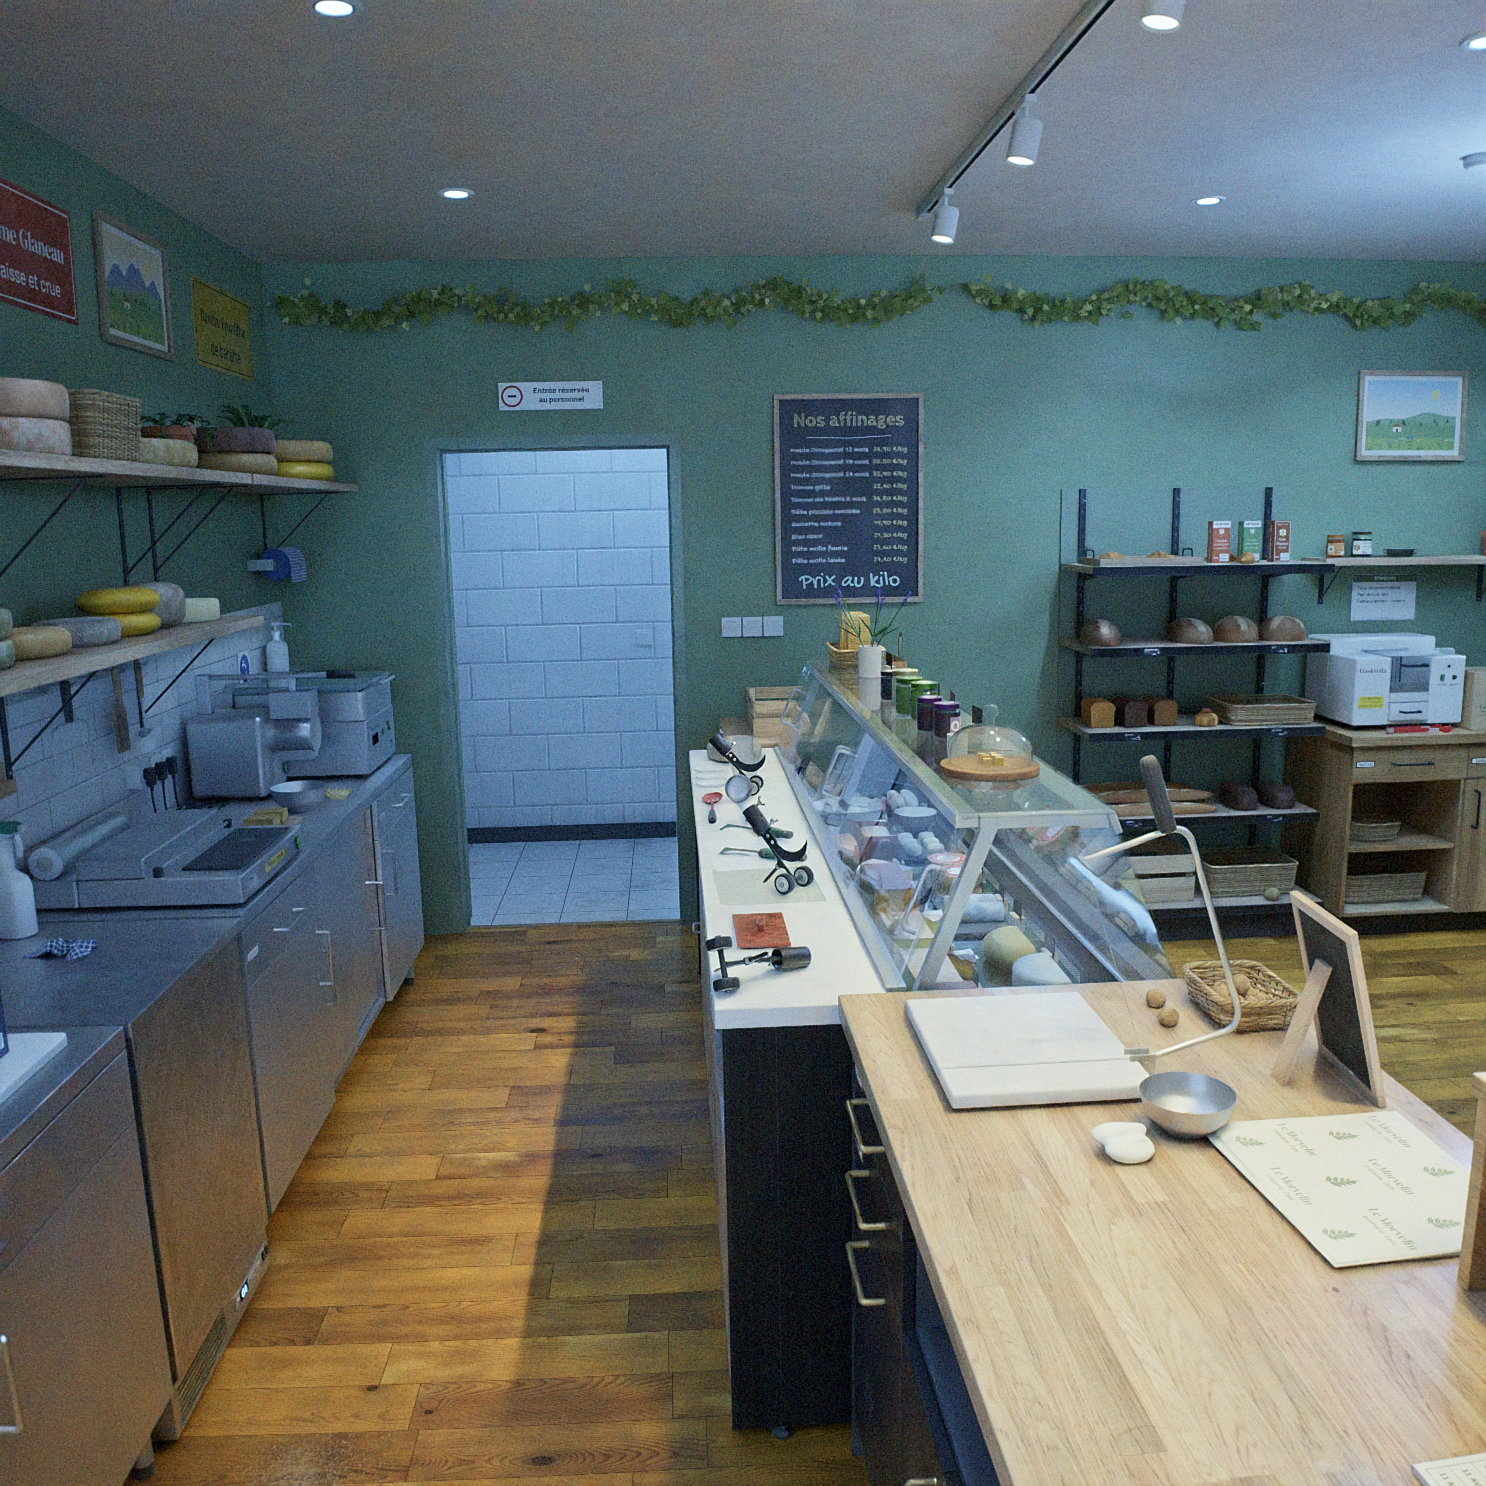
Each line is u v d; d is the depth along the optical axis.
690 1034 4.305
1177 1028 2.031
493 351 5.001
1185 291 5.117
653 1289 2.865
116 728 3.408
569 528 6.659
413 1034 4.339
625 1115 3.723
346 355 4.970
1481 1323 1.257
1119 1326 1.282
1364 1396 1.160
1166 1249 1.417
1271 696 5.425
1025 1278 1.371
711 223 4.422
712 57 2.792
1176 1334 1.265
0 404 2.386
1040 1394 1.184
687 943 5.230
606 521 6.664
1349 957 1.706
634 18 2.556
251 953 2.849
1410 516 5.335
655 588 6.740
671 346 5.038
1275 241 4.796
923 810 4.277
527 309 4.927
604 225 4.415
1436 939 5.043
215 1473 2.289
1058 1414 1.156
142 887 2.817
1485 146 3.481
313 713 4.000
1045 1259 1.406
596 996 4.665
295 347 4.953
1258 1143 1.630
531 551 6.668
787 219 4.383
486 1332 2.714
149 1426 2.182
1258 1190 1.534
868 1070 1.907
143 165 3.470
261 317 4.890
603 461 6.610
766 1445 2.360
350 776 4.309
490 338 4.992
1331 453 5.268
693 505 5.152
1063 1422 1.145
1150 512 5.256
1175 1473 1.075
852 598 5.235
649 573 6.725
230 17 2.468
